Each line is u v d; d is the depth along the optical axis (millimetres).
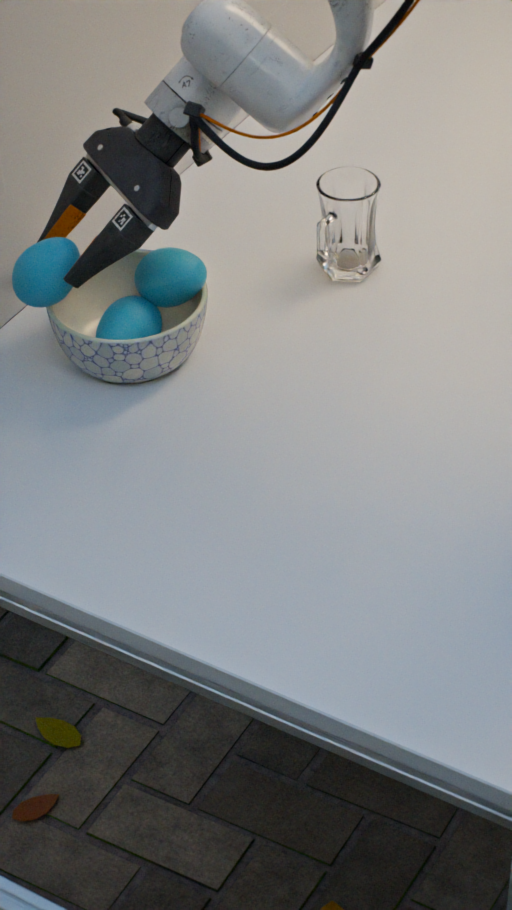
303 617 1642
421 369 1893
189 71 1774
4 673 2690
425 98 2292
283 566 1690
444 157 2189
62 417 1861
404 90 2309
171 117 1764
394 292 1993
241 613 1649
